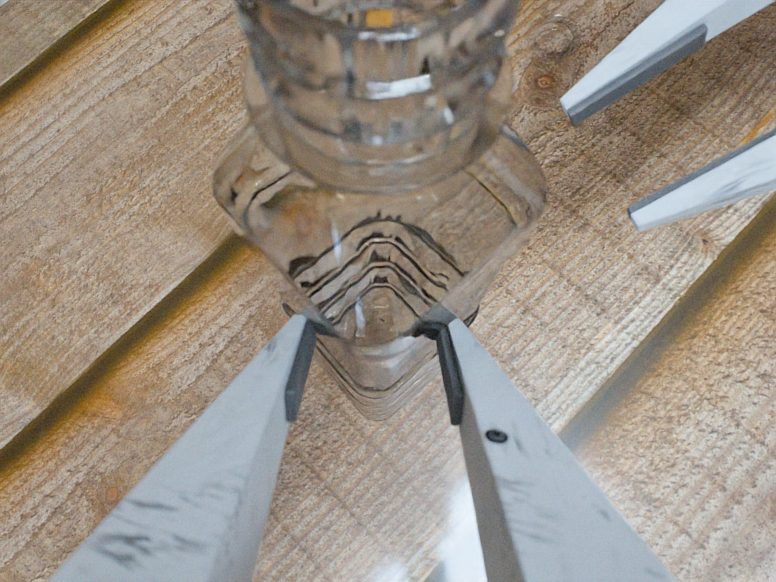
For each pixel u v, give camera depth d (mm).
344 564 268
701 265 299
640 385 283
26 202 338
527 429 79
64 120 354
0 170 346
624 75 116
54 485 288
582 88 119
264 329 305
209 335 306
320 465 282
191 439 75
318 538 272
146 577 53
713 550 259
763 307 290
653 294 296
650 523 264
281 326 305
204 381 299
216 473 68
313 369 296
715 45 337
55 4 382
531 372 288
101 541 57
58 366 306
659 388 282
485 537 74
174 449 73
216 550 56
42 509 285
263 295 310
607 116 328
